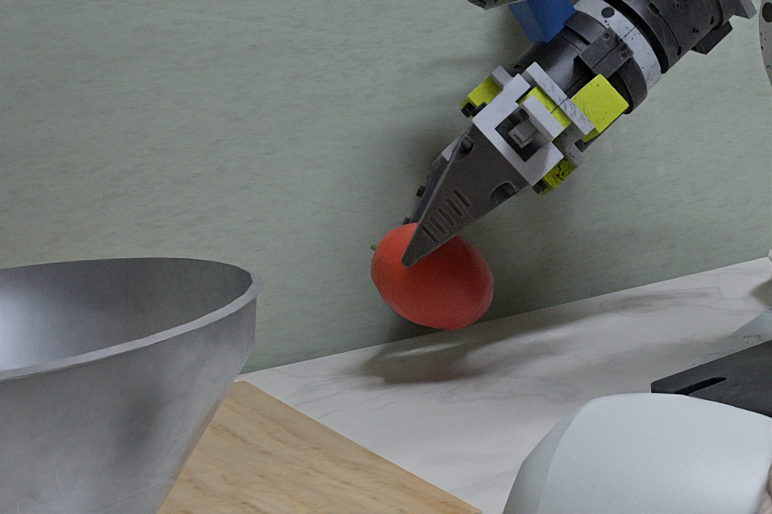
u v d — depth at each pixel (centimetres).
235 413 63.3
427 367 69.8
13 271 45.1
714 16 69.7
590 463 31.2
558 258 82.9
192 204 70.2
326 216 74.5
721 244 89.7
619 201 85.1
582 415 33.1
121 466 32.0
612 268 85.1
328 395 65.8
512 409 61.0
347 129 74.8
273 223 72.8
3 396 29.4
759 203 91.3
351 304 75.6
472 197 61.3
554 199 82.5
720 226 89.6
